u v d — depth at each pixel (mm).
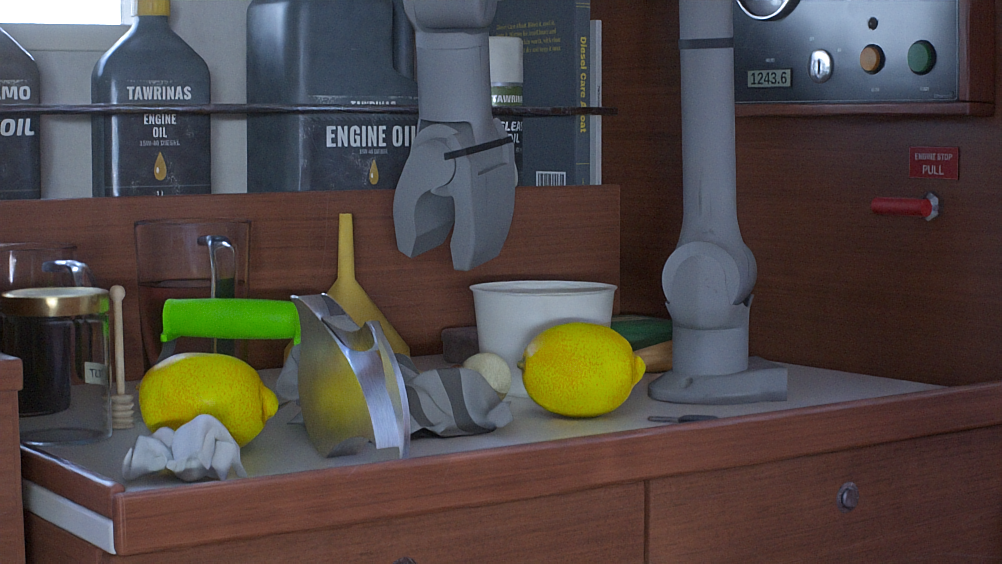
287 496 1052
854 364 1683
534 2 1944
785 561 1339
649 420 1369
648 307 1930
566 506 1206
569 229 1871
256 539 1065
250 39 1767
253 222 1646
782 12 1670
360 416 1165
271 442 1267
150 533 999
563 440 1178
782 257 1755
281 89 1723
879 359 1656
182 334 1376
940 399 1403
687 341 1469
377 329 1165
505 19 1990
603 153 1977
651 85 1903
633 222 1942
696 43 1448
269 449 1239
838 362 1701
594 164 1912
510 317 1480
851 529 1381
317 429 1210
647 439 1219
